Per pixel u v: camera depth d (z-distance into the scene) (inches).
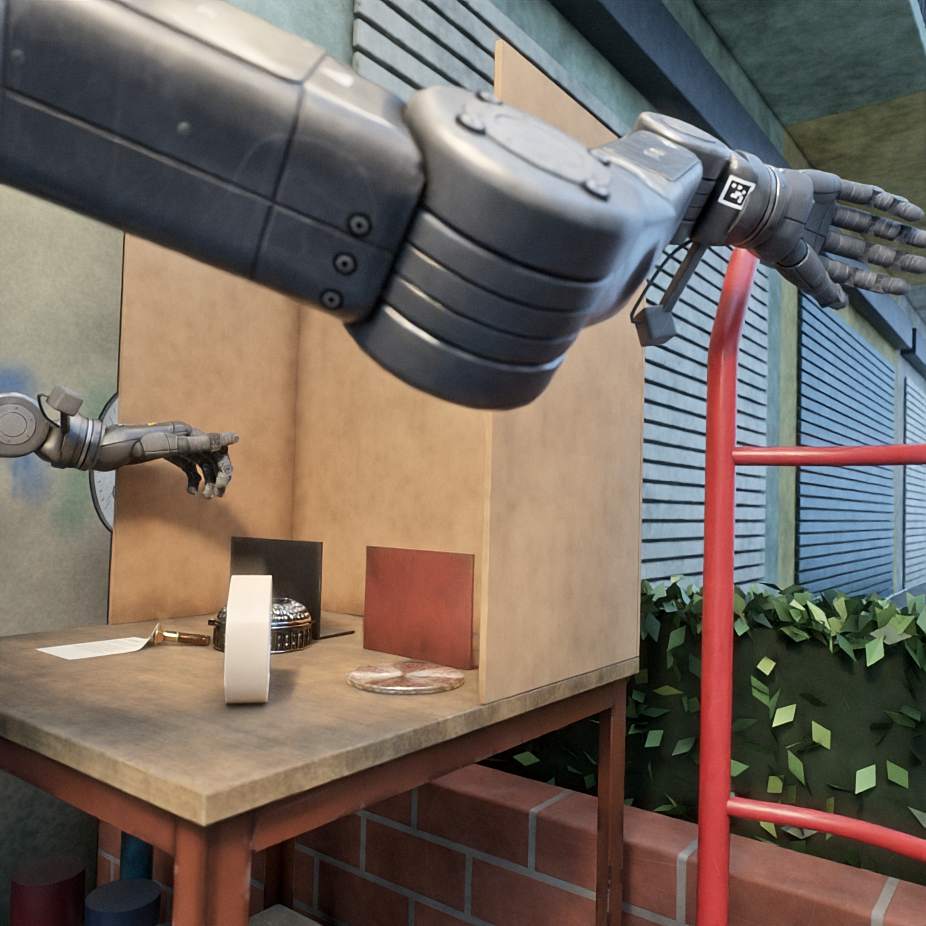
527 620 26.08
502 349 11.12
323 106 9.72
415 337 11.08
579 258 10.42
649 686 40.77
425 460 40.09
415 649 30.96
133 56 9.21
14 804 56.64
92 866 61.17
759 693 37.40
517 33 106.11
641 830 36.08
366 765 20.08
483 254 10.21
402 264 10.74
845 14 162.41
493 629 24.53
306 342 45.95
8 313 56.33
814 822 24.11
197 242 10.60
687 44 140.90
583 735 42.93
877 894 30.57
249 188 10.13
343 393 43.90
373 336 11.42
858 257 26.01
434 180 10.07
